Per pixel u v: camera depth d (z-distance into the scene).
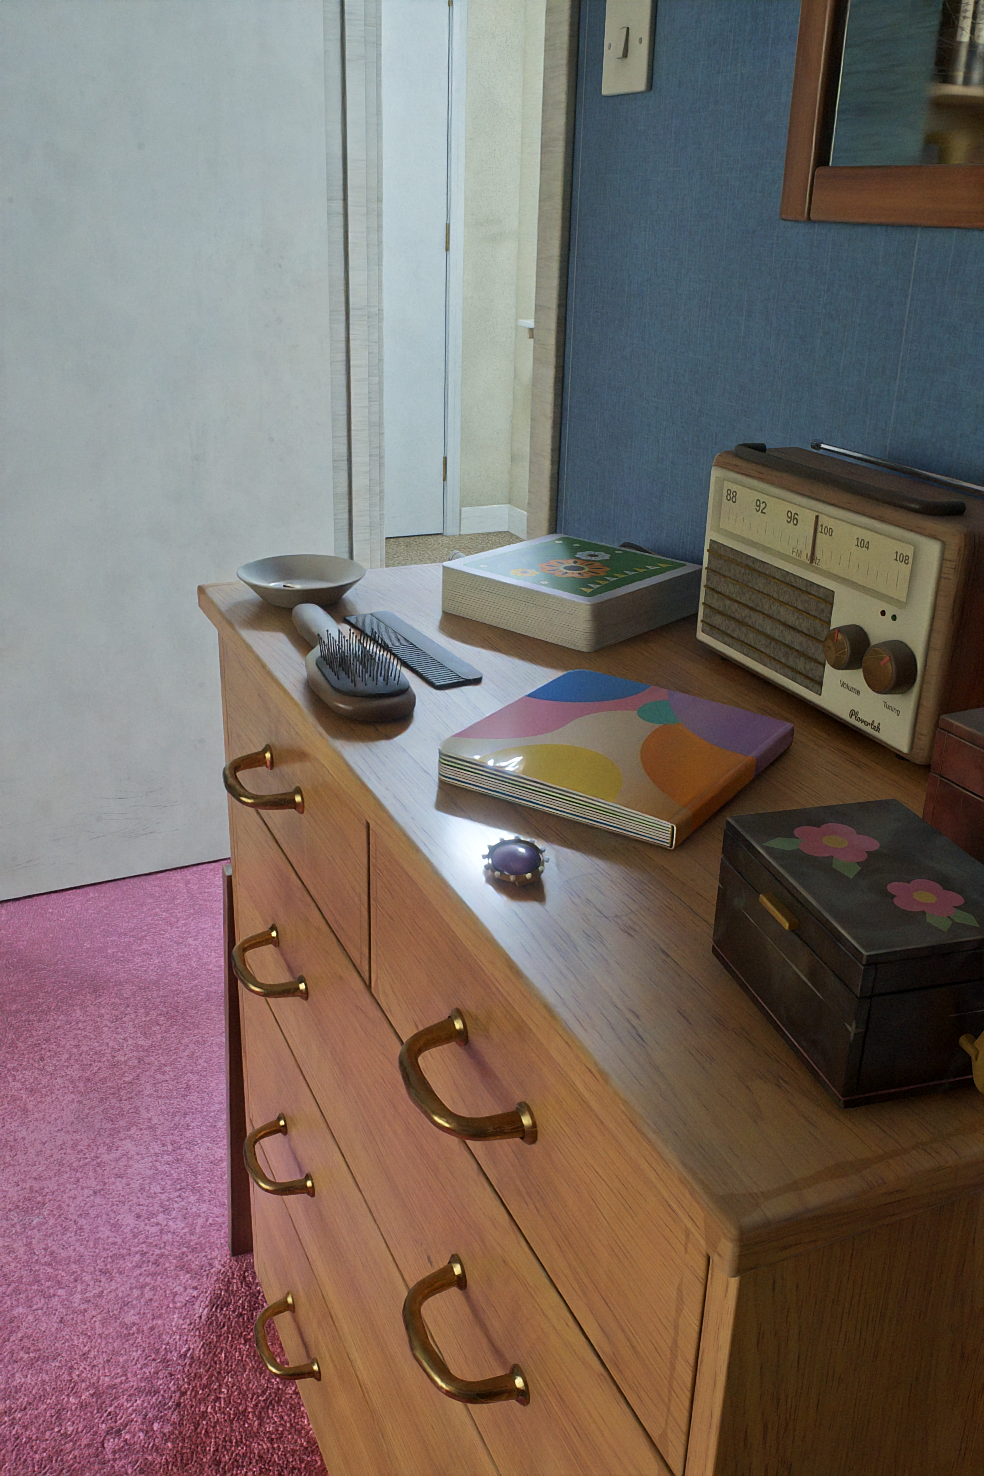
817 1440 0.525
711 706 0.842
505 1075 0.650
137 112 1.944
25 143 1.894
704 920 0.628
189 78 1.959
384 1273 0.920
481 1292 0.730
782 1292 0.479
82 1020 1.987
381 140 2.167
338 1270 1.054
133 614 2.215
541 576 1.046
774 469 0.889
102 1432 1.329
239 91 1.996
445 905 0.656
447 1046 0.726
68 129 1.912
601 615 0.991
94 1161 1.701
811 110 0.988
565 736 0.786
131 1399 1.369
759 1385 0.495
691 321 1.210
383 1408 0.977
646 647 1.010
